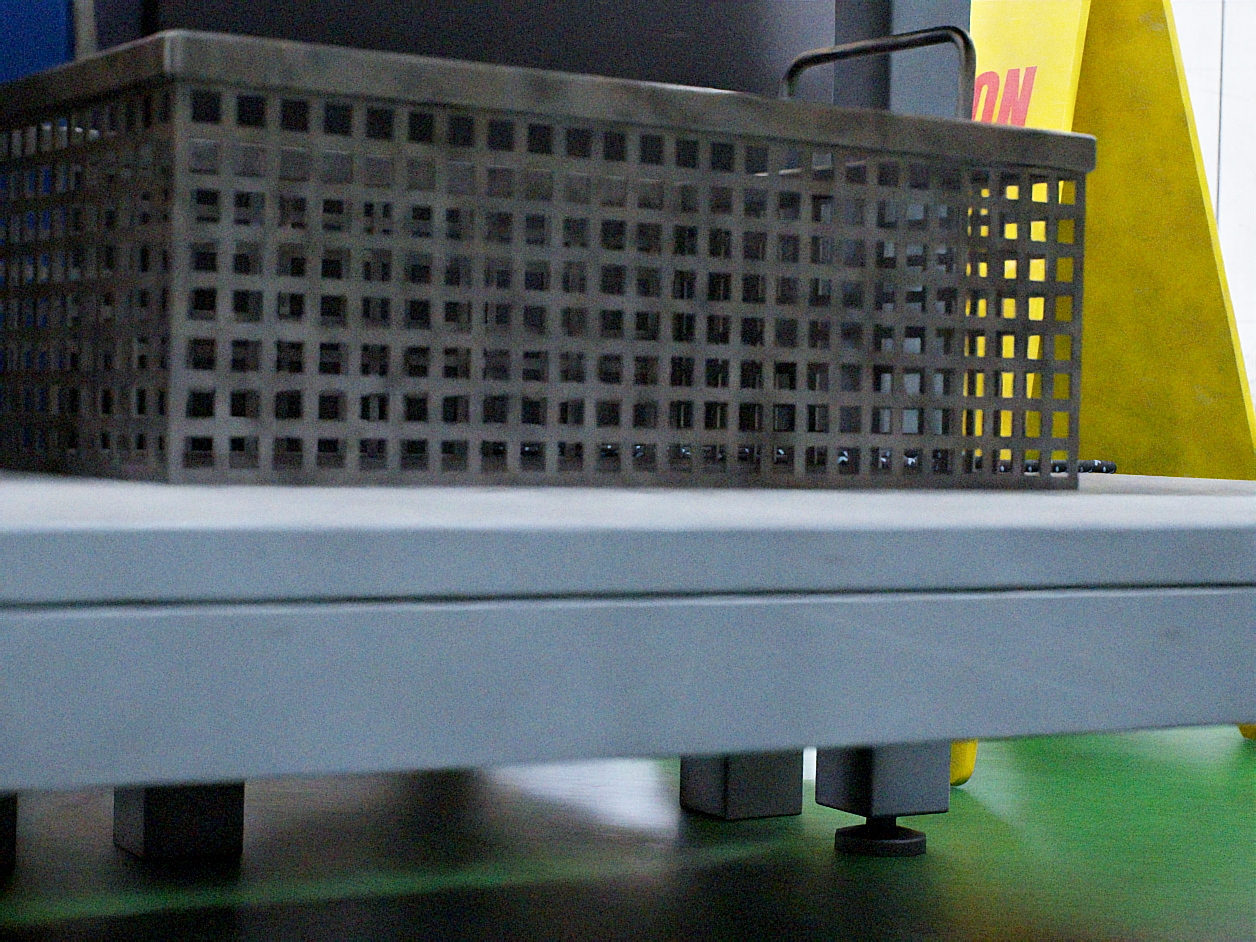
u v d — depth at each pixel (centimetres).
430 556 42.7
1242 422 159.5
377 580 42.2
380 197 60.9
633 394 65.2
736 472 67.2
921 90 117.4
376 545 42.2
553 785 138.7
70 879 107.8
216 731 40.9
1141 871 116.0
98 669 39.8
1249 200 361.9
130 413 60.1
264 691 41.3
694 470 66.4
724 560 45.7
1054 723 49.7
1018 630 49.2
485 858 115.4
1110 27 159.3
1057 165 73.1
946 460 79.3
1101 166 162.9
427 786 137.2
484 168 62.5
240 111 110.9
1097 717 50.3
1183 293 160.5
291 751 41.6
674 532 45.2
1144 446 166.5
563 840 120.8
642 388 65.4
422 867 112.8
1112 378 167.1
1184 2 374.8
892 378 70.2
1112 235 163.8
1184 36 374.7
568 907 104.4
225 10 110.4
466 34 116.4
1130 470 168.0
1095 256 165.4
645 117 64.8
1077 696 50.0
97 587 39.8
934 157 70.8
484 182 62.5
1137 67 158.4
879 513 51.0
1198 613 51.6
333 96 60.0
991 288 72.1
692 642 45.4
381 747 42.4
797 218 86.3
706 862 115.8
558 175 63.7
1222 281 158.0
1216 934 101.9
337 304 113.6
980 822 129.3
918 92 117.3
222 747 40.9
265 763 41.3
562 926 100.5
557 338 63.8
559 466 74.4
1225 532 51.9
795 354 68.2
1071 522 49.9
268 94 59.1
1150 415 165.4
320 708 41.8
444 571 42.9
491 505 50.2
